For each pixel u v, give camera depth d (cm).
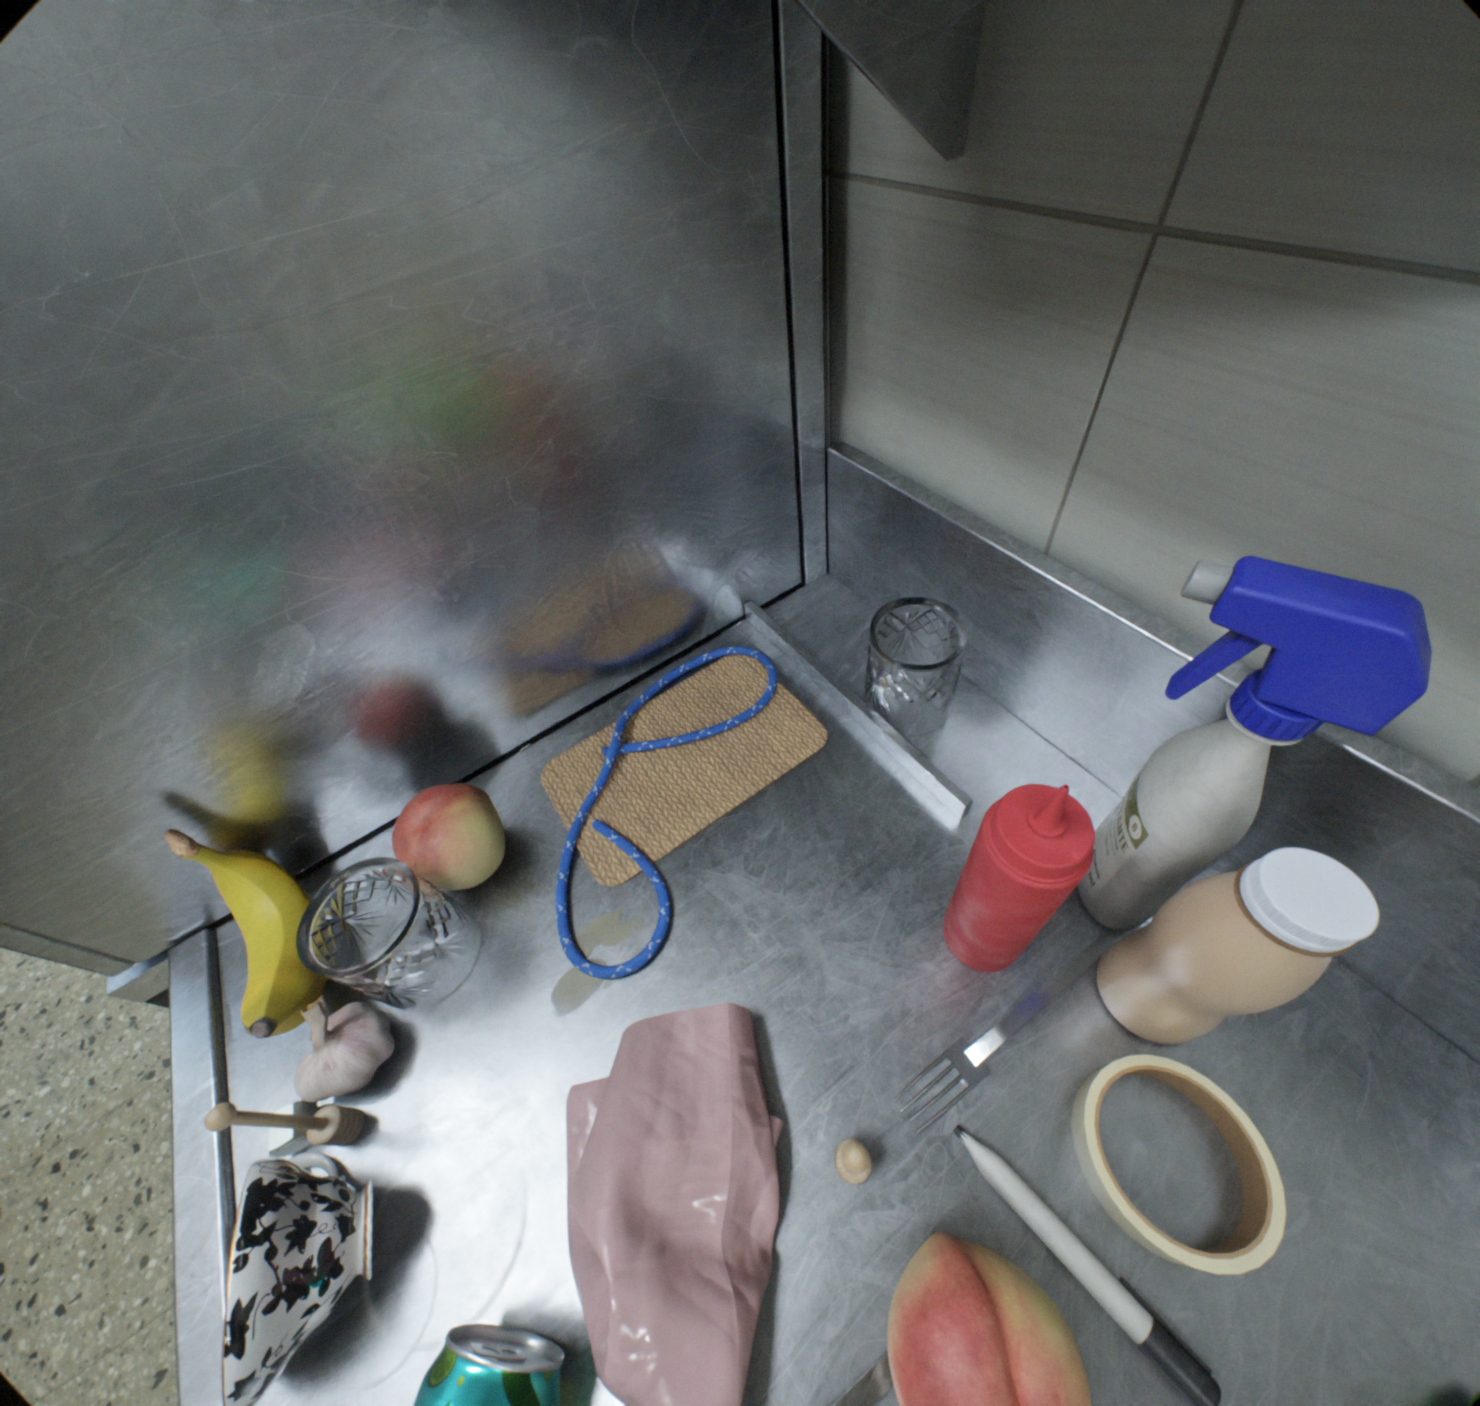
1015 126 32.9
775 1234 34.6
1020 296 37.2
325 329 31.9
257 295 29.8
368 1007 42.6
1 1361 101.1
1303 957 26.7
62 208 25.3
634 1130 33.8
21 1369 100.5
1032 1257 32.9
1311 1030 37.7
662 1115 34.5
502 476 41.7
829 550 65.8
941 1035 39.6
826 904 45.7
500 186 32.5
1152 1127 35.6
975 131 34.7
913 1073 38.5
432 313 34.0
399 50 27.8
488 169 31.8
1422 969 35.7
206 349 29.9
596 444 44.1
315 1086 38.9
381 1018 41.9
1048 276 35.3
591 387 41.5
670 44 33.1
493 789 55.6
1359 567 30.4
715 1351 28.7
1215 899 29.2
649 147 35.2
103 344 28.1
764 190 40.2
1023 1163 35.3
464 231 32.7
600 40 31.4
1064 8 29.0
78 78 23.7
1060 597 43.1
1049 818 28.5
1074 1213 33.8
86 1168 118.0
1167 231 29.9
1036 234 34.7
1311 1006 38.4
